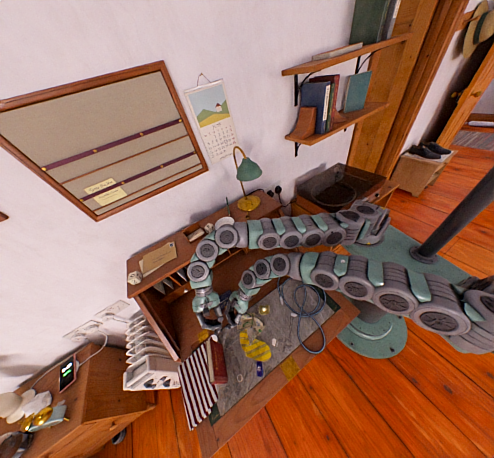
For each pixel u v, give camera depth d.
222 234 0.522
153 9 0.480
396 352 1.089
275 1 0.614
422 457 0.839
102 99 0.511
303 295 0.792
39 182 0.545
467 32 1.272
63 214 0.621
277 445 0.954
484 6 1.251
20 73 0.425
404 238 0.787
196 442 1.022
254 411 0.566
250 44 0.644
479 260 1.407
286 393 1.091
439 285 0.371
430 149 1.846
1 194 0.516
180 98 0.620
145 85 0.544
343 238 0.570
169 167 0.713
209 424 0.566
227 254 0.966
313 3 0.682
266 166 1.006
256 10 0.600
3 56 0.401
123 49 0.490
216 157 0.806
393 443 0.883
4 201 0.527
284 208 1.331
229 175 0.905
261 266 0.594
